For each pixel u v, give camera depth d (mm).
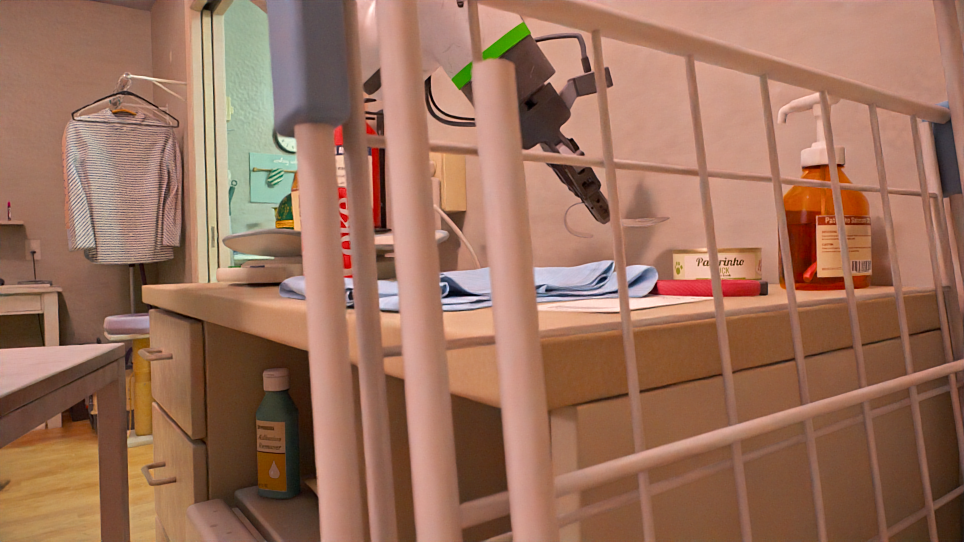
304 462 946
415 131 197
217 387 875
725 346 310
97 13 3802
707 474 305
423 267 193
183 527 928
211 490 870
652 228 797
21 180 3583
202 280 3015
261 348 910
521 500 188
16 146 3571
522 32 686
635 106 815
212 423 871
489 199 196
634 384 270
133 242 3083
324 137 198
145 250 3103
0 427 466
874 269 588
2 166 3534
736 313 334
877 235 585
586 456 276
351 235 215
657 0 782
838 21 608
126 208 3066
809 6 631
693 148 745
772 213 667
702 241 738
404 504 514
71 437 3119
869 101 434
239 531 750
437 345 192
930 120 499
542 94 702
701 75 734
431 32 682
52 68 3670
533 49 692
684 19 751
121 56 3874
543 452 189
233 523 773
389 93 198
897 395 457
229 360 884
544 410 192
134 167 3110
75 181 2935
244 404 896
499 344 193
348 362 195
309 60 192
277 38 203
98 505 2216
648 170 308
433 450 188
